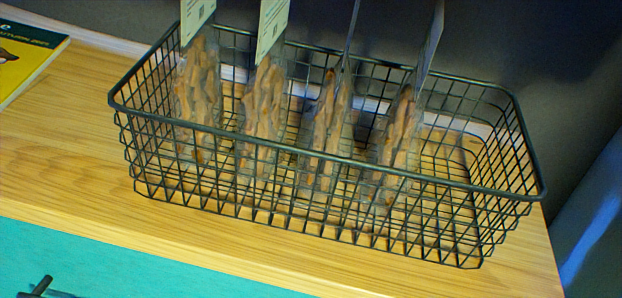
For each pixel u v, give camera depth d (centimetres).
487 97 80.5
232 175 57.2
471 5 72.7
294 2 76.8
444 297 48.3
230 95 70.4
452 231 55.3
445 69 78.9
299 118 68.7
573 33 73.0
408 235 54.2
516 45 75.0
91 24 85.6
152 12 82.1
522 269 52.9
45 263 55.9
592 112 79.3
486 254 52.4
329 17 77.2
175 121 44.1
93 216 49.0
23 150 54.6
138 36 85.2
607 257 73.9
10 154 53.7
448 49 76.9
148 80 69.7
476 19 73.7
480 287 50.0
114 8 83.0
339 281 47.7
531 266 53.5
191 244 48.3
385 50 78.7
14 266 57.3
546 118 81.0
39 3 85.3
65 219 49.0
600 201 79.8
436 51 77.4
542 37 73.8
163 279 53.8
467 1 72.5
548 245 56.5
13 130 56.8
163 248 48.9
